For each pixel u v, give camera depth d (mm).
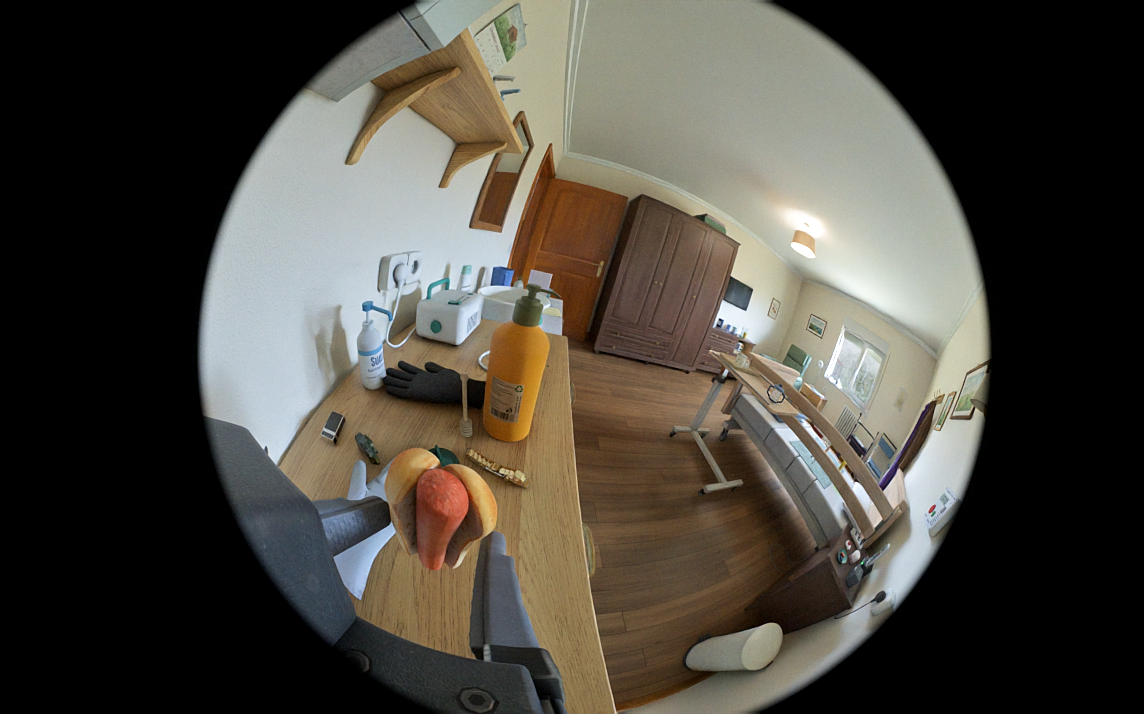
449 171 433
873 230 481
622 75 597
